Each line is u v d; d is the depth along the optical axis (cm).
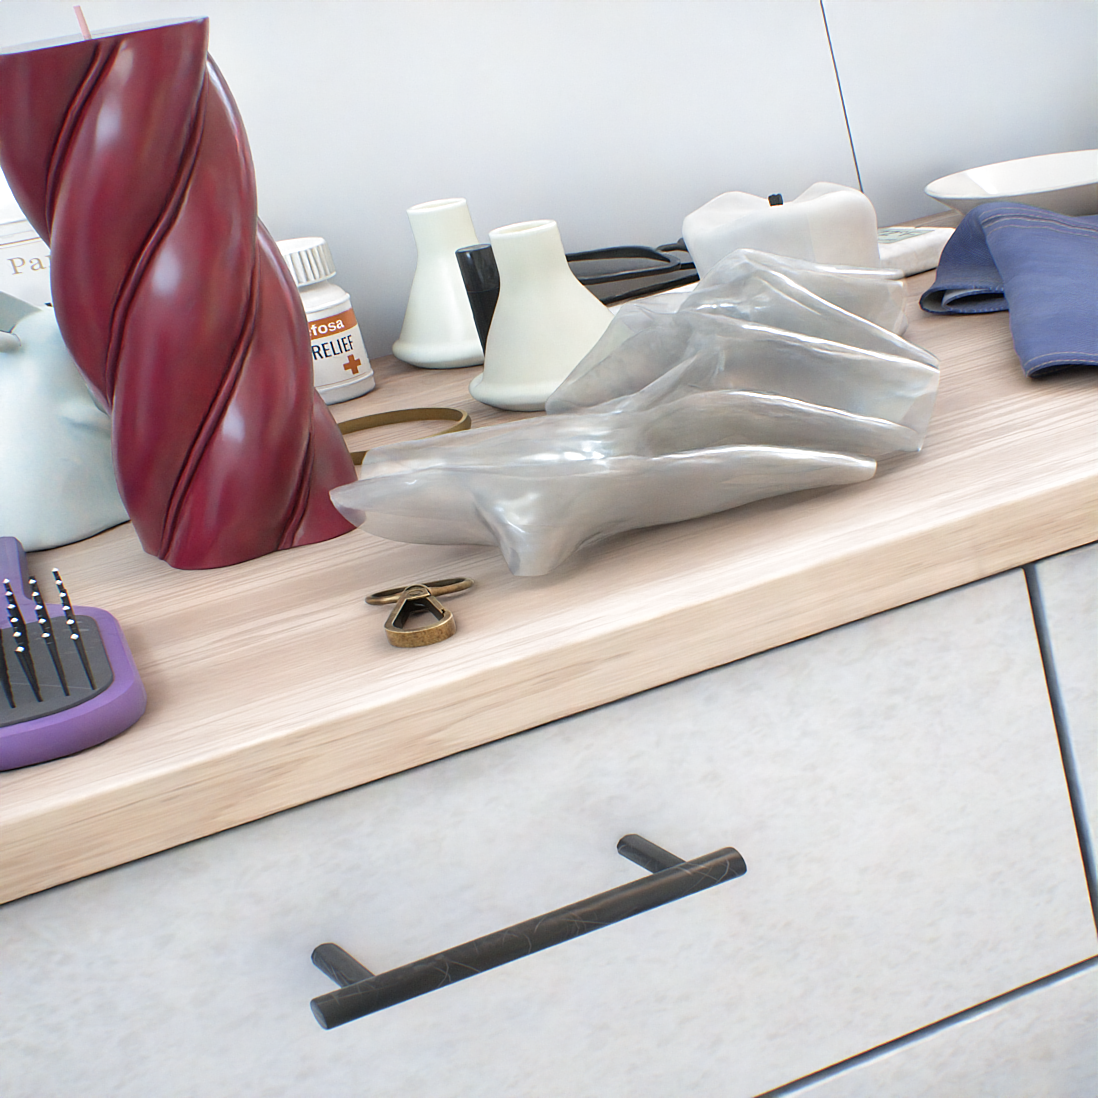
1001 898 70.4
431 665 60.5
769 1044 67.8
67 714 58.4
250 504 72.9
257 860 59.0
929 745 67.7
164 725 59.6
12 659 62.5
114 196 69.1
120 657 62.4
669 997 65.8
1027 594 68.0
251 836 58.7
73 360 74.0
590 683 61.1
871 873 67.9
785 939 67.1
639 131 107.9
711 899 65.6
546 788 62.2
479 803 61.4
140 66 68.2
